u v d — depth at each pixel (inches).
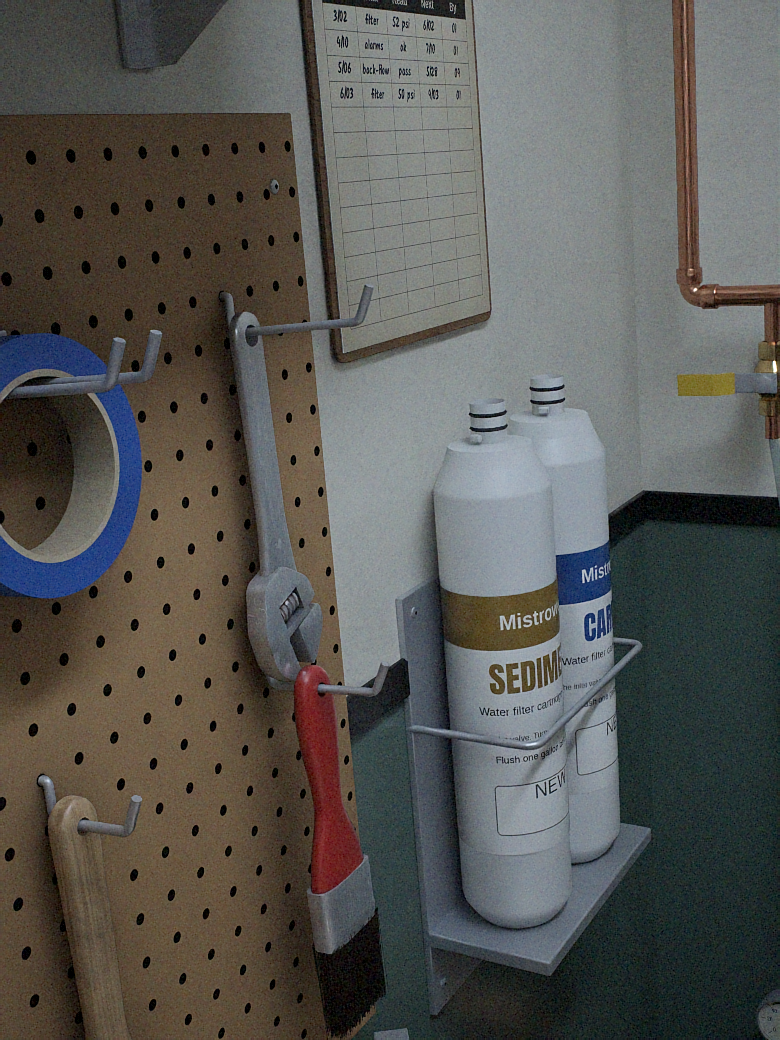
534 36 43.09
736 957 57.92
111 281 25.33
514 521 36.12
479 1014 43.96
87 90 25.85
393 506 37.05
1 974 23.94
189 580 27.90
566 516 39.71
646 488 54.35
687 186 47.07
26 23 24.40
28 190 23.37
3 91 24.03
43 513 24.16
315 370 33.29
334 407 34.14
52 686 24.62
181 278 27.09
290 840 31.80
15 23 24.17
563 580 40.18
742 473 52.18
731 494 52.62
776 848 55.62
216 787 29.14
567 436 39.49
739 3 47.74
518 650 37.03
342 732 33.55
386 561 36.90
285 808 31.53
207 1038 29.41
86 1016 25.07
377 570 36.51
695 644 55.06
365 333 34.74
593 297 48.76
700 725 55.90
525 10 42.40
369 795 36.87
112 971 25.13
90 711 25.54
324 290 33.42
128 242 25.67
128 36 26.41
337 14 32.72
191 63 28.47
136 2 26.54
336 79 32.85
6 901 23.94
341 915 30.47
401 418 37.14
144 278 26.13
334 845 30.30
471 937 39.61
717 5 48.13
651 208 51.25
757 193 49.14
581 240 47.47
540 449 39.45
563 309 46.45
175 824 27.99
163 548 27.11
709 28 48.47
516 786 38.04
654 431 53.54
